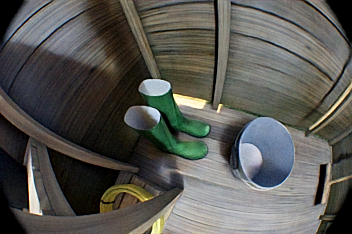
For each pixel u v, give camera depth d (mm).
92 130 378
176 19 340
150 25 395
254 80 431
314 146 354
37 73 121
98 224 57
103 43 312
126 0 257
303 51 166
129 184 441
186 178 541
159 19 359
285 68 283
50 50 137
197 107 753
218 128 648
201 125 623
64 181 239
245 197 410
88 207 339
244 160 515
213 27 317
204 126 616
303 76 238
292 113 429
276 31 197
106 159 367
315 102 256
